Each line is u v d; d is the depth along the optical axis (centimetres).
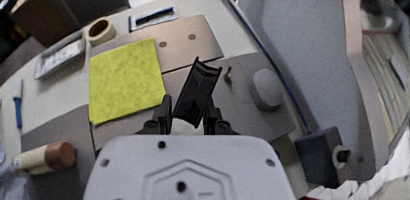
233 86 37.9
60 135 30.7
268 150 8.6
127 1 145.6
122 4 146.3
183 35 41.0
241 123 35.6
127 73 35.8
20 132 32.7
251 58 40.6
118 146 7.8
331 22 29.0
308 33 37.9
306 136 36.2
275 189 6.5
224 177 6.9
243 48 47.3
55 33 126.4
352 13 24.8
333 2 25.5
